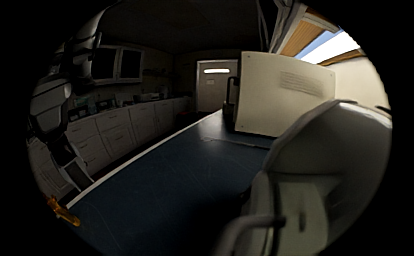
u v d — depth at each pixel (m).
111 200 0.094
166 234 0.067
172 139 0.314
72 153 0.240
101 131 0.941
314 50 0.175
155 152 0.242
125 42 0.980
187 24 0.859
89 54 0.106
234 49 1.896
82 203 0.056
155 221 0.084
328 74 0.157
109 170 1.021
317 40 0.109
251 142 0.309
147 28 0.761
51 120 0.101
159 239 0.057
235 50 1.904
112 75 1.083
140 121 1.537
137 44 1.245
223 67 3.298
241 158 0.232
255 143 0.303
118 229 0.050
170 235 0.067
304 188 0.069
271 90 0.268
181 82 2.745
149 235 0.059
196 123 0.471
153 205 0.109
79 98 0.768
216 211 0.110
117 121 1.148
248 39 1.308
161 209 0.105
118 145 1.216
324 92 0.195
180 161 0.216
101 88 1.115
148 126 1.725
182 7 0.378
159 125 1.995
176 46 1.780
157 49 1.781
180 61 2.444
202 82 3.814
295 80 0.222
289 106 0.267
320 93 0.203
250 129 0.345
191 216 0.100
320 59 0.219
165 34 1.115
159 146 0.270
